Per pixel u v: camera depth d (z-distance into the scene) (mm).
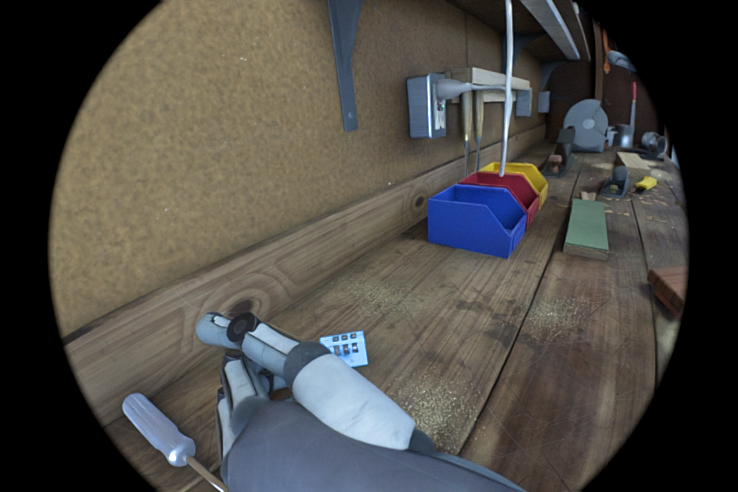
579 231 410
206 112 244
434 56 518
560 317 276
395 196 477
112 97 183
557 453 161
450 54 564
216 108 250
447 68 565
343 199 408
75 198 178
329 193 384
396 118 466
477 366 238
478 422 192
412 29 450
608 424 168
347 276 400
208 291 263
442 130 500
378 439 79
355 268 418
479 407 203
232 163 275
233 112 264
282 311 340
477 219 400
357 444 78
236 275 284
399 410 92
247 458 81
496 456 168
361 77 385
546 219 506
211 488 163
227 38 240
